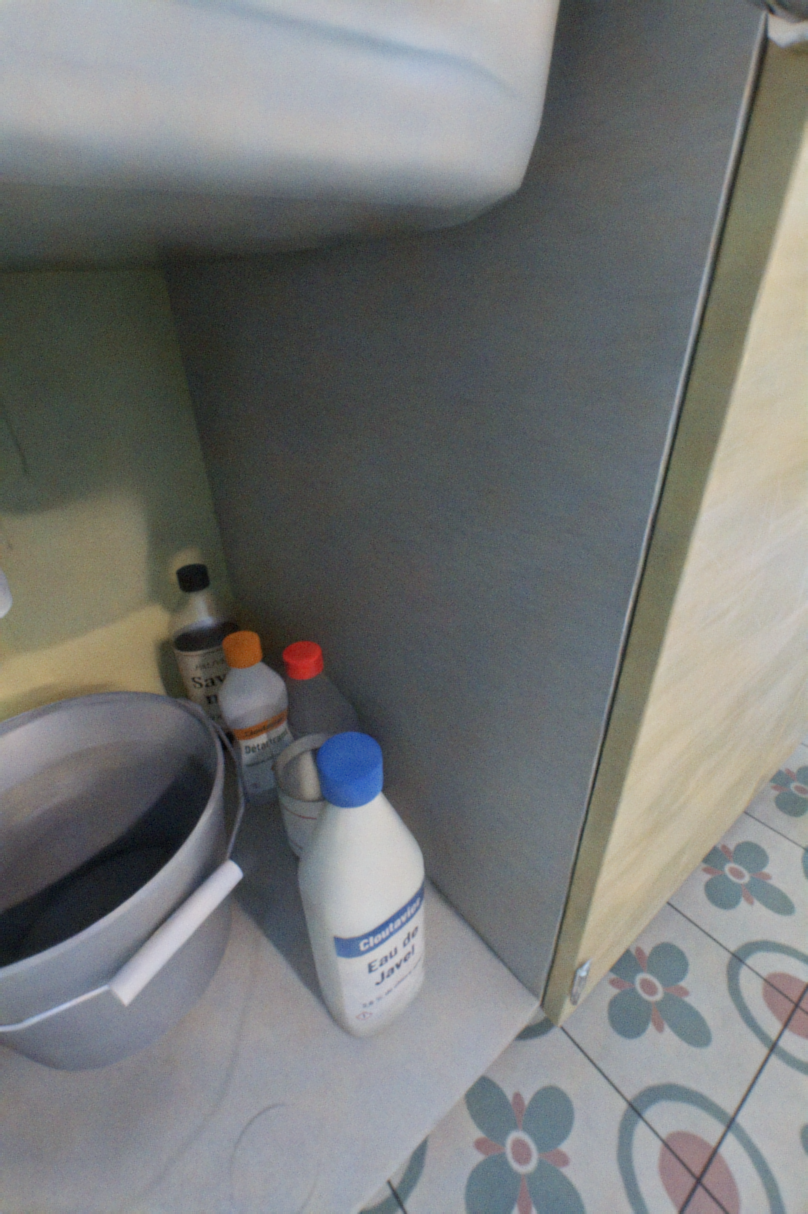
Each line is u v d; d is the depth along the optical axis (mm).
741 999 544
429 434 318
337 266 333
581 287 216
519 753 354
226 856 396
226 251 275
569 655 289
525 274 234
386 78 112
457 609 354
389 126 117
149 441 614
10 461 542
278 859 568
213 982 469
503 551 302
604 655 270
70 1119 394
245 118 101
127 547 645
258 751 589
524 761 352
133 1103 400
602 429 230
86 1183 365
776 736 550
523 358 249
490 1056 417
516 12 124
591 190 201
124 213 138
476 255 250
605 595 258
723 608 275
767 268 170
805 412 238
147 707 505
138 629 693
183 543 685
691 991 552
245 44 95
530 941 426
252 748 585
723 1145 454
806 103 150
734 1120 467
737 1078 491
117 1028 390
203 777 503
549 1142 459
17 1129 390
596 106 190
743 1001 542
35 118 85
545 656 304
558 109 201
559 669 299
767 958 575
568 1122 470
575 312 222
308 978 469
